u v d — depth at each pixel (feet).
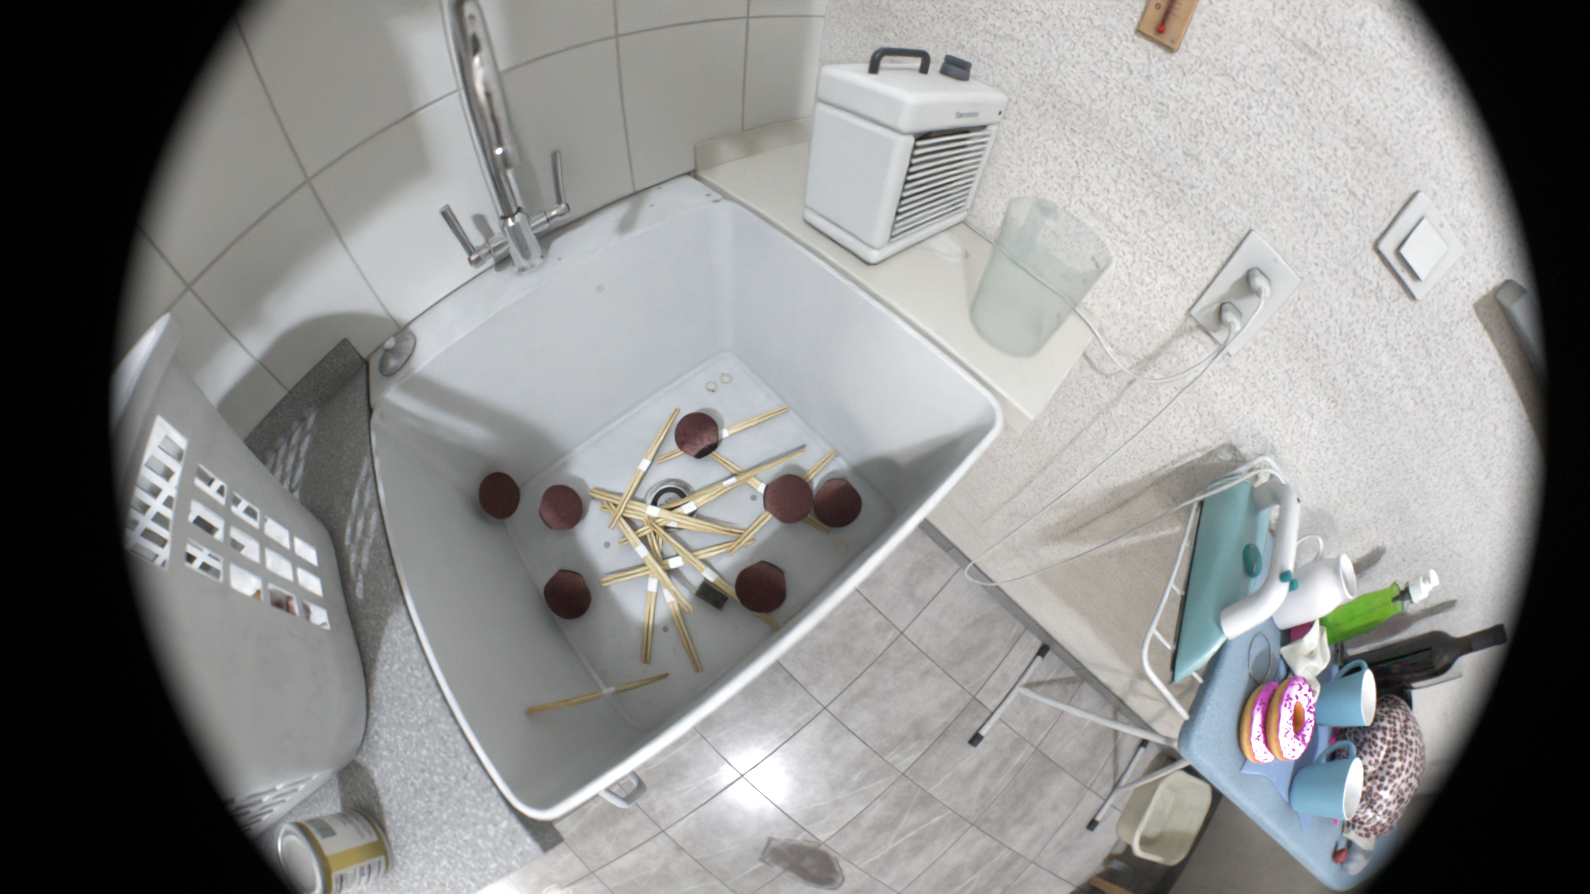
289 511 0.508
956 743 3.001
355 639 0.582
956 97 1.121
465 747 0.558
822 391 2.082
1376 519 0.745
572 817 2.093
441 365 1.200
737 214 1.799
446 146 0.910
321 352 0.859
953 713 3.168
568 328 1.636
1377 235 0.476
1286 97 0.528
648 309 1.936
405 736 0.500
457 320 1.257
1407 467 0.574
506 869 0.391
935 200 1.710
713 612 1.790
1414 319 0.439
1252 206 0.871
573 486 2.001
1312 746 0.624
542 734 0.853
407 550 0.836
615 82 1.268
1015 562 3.279
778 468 2.229
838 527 2.008
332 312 0.841
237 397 0.511
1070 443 2.233
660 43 1.253
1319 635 0.811
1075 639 3.168
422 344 1.173
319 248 0.668
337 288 0.818
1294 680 0.679
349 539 0.730
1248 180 0.831
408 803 0.386
